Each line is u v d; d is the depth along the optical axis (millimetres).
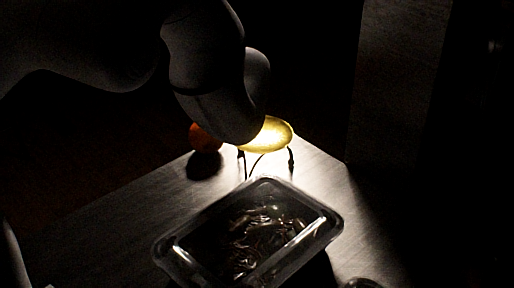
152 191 822
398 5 684
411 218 779
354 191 826
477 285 636
